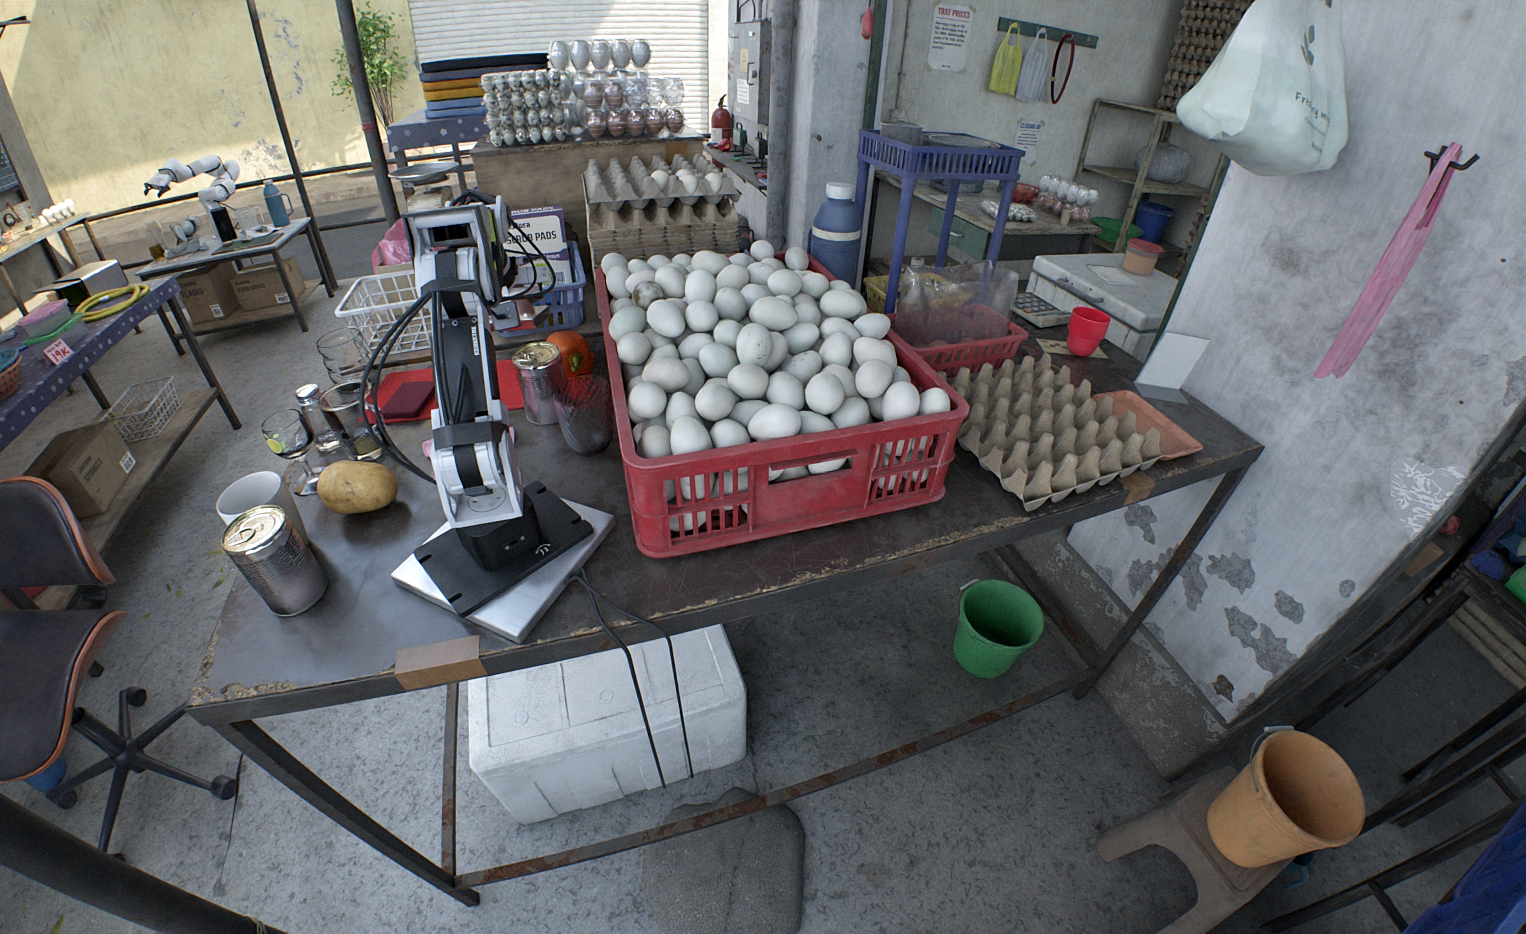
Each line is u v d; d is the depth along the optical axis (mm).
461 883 924
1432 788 851
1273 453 946
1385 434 748
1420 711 1324
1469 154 556
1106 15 2380
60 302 1325
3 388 1099
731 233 1119
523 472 780
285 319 2979
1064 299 1639
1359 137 695
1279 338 901
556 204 1264
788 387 668
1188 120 716
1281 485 938
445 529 662
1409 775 1162
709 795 1239
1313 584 892
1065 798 1232
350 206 5533
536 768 1008
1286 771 895
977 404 854
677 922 1000
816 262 1073
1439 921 368
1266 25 583
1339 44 636
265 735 544
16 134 2276
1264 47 592
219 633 528
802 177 2354
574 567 633
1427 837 1031
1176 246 2973
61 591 1211
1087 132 2753
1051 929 1002
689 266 977
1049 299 1698
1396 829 1064
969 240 1980
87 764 1051
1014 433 845
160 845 956
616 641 574
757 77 2805
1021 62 2418
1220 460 869
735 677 1142
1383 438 751
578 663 1149
